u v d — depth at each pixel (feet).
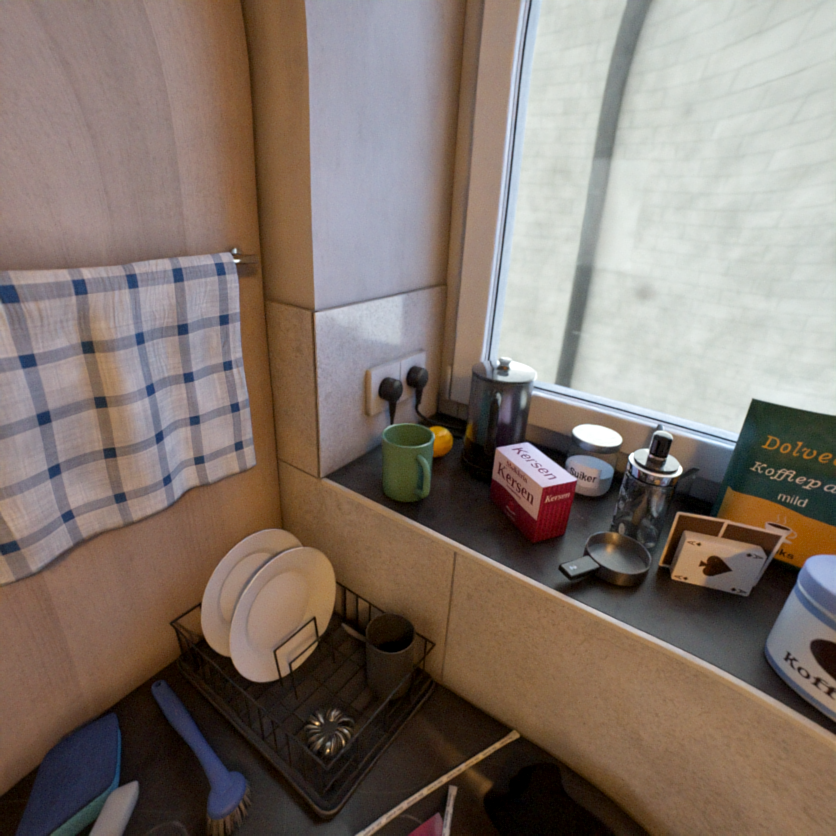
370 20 1.950
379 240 2.393
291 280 2.206
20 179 1.476
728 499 2.060
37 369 1.480
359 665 2.445
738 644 1.648
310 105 1.837
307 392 2.354
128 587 2.153
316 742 1.990
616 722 1.856
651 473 1.964
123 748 2.093
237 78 1.897
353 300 2.362
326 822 1.865
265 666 2.266
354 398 2.543
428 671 2.484
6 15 1.444
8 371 1.414
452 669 2.362
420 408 3.138
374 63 2.030
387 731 2.128
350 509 2.444
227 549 2.593
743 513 2.016
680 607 1.793
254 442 2.535
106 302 1.578
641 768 1.856
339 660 2.535
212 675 2.200
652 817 1.904
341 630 2.714
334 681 2.420
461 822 1.883
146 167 1.722
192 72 1.760
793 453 1.858
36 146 1.488
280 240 2.166
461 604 2.174
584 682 1.891
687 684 1.621
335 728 2.052
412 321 2.780
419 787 1.984
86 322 1.560
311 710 2.269
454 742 2.166
